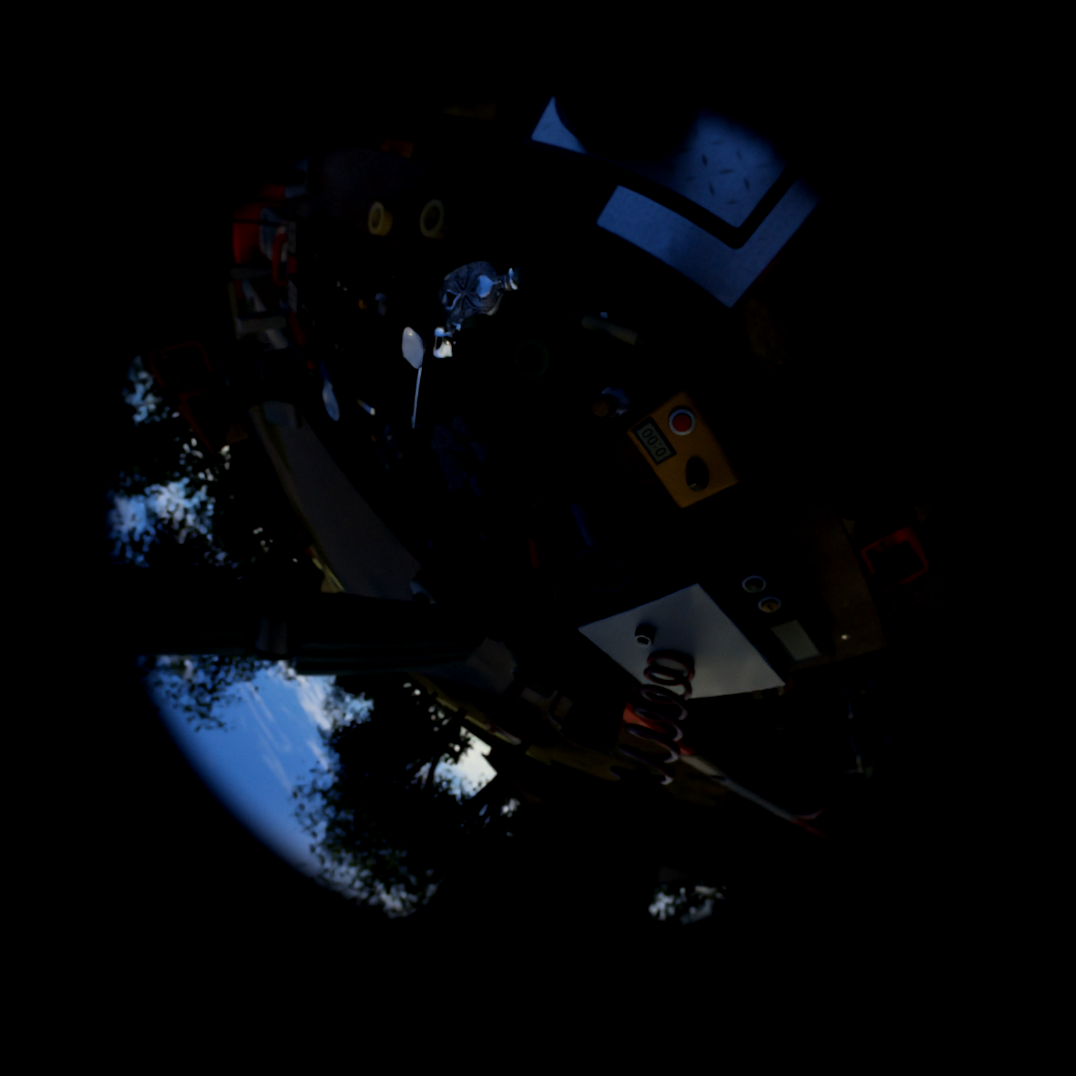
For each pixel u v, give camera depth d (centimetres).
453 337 33.5
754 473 24.6
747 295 49.0
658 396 26.2
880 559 70.9
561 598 55.0
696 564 31.1
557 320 25.8
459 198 21.9
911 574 56.6
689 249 49.3
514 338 30.5
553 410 33.6
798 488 22.5
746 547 27.3
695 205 17.2
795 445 20.8
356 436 67.3
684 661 35.8
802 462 21.1
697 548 33.0
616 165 17.5
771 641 29.0
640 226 51.1
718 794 338.5
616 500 36.0
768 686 30.5
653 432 24.8
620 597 41.8
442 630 5.9
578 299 24.4
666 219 47.0
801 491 22.4
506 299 26.1
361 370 50.3
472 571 58.3
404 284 31.4
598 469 34.9
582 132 14.2
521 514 47.3
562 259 22.5
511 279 23.1
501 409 37.6
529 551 41.0
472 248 25.6
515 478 43.5
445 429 30.7
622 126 12.3
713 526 30.3
